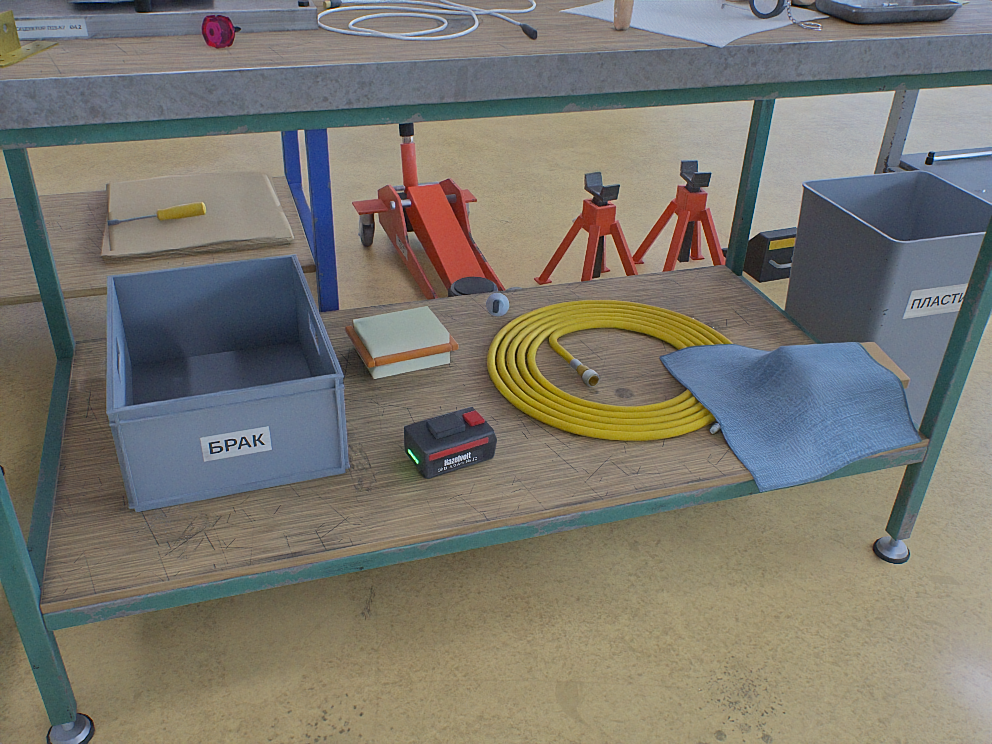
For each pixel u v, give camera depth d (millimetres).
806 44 989
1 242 1995
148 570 1161
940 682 1364
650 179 3112
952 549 1608
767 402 1471
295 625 1422
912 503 1520
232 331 1585
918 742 1276
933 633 1444
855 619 1465
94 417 1435
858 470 1433
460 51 905
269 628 1416
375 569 1528
